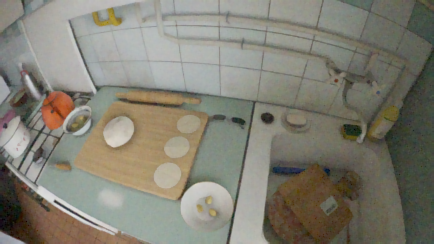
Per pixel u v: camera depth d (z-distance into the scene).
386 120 0.590
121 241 1.116
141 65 0.724
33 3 0.409
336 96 0.688
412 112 0.551
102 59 0.711
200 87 0.779
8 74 0.841
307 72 0.638
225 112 0.744
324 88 0.674
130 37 0.618
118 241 1.112
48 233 0.997
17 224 0.920
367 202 0.636
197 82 0.760
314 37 0.532
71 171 0.540
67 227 1.083
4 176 1.023
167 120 0.681
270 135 0.684
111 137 0.558
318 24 0.494
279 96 0.747
